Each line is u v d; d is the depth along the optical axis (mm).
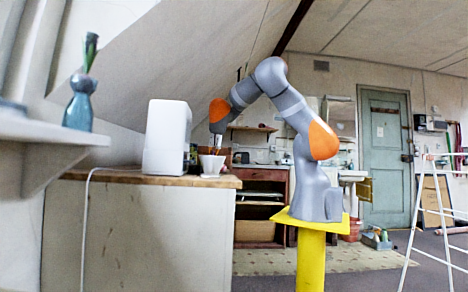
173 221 585
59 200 561
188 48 967
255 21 1346
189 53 1013
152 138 660
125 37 613
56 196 561
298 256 942
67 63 559
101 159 873
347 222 874
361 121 2805
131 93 886
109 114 874
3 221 426
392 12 1918
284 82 868
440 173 2855
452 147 2927
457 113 3010
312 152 934
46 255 538
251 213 2424
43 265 534
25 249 486
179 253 576
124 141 1095
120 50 640
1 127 241
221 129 1160
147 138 660
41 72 523
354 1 1840
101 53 587
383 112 2865
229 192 609
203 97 1832
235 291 1306
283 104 915
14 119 260
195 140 2579
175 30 781
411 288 1311
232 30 1185
